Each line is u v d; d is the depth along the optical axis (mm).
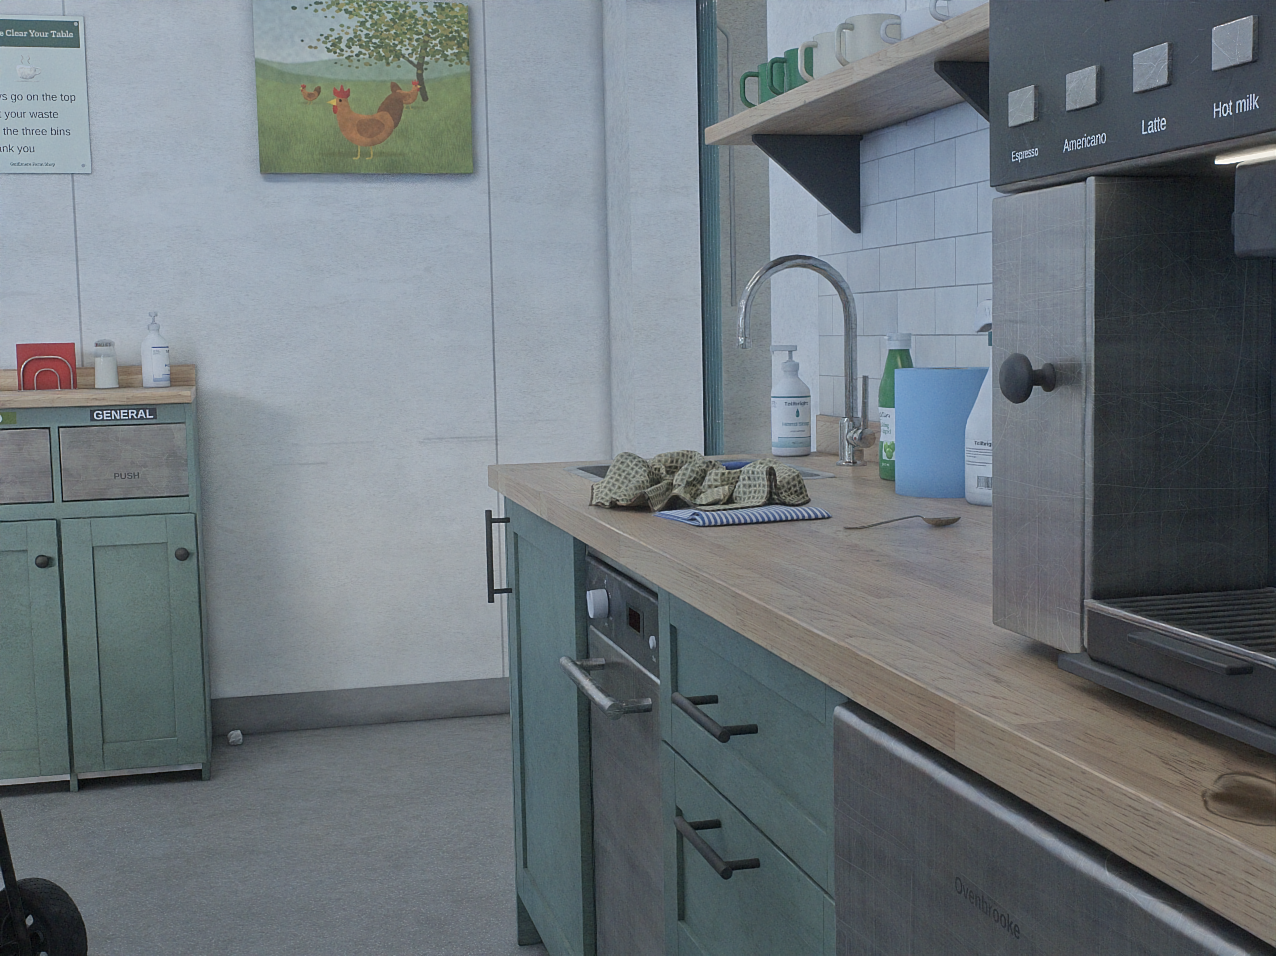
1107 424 1037
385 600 4684
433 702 4739
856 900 1212
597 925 2352
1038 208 1090
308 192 4533
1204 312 1047
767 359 4906
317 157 4501
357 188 4565
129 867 3468
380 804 3894
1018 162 1109
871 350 2788
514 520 2817
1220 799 789
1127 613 973
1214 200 1042
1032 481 1115
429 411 4669
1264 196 899
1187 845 766
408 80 4544
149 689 4073
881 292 2733
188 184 4453
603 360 4782
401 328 4629
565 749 2487
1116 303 1031
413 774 4153
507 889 3280
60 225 4381
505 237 4679
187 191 4454
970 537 1779
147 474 4040
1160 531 1053
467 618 4748
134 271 4437
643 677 2009
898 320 2668
